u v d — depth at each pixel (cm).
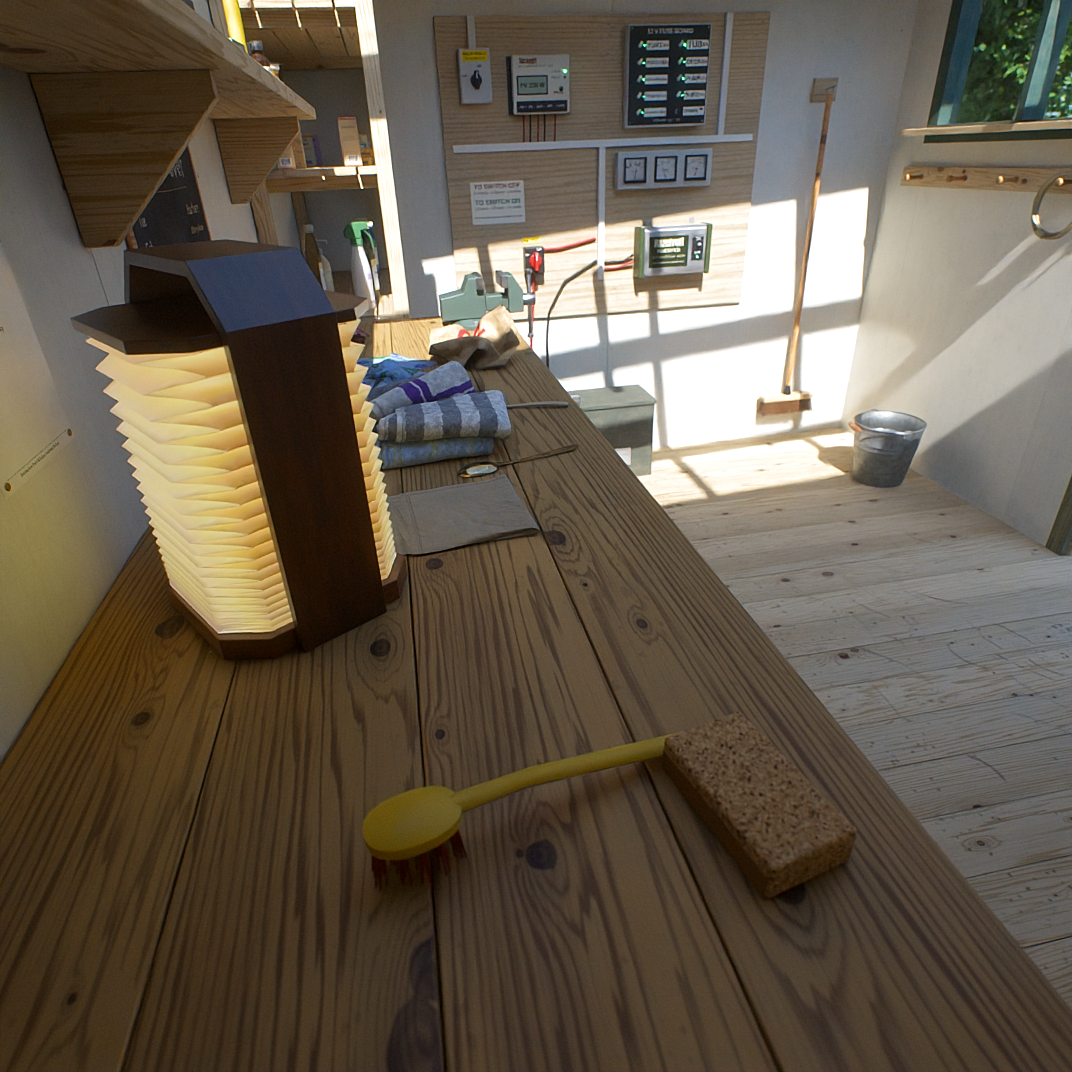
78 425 70.2
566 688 55.7
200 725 53.6
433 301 288.4
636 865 41.7
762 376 333.3
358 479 58.7
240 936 38.7
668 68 258.7
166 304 59.0
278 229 215.9
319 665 59.4
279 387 51.2
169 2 48.1
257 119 147.4
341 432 56.1
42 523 61.3
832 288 319.0
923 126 275.6
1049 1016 33.7
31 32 49.1
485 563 73.2
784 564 241.2
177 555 60.5
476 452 97.6
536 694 55.2
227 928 39.2
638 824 44.2
